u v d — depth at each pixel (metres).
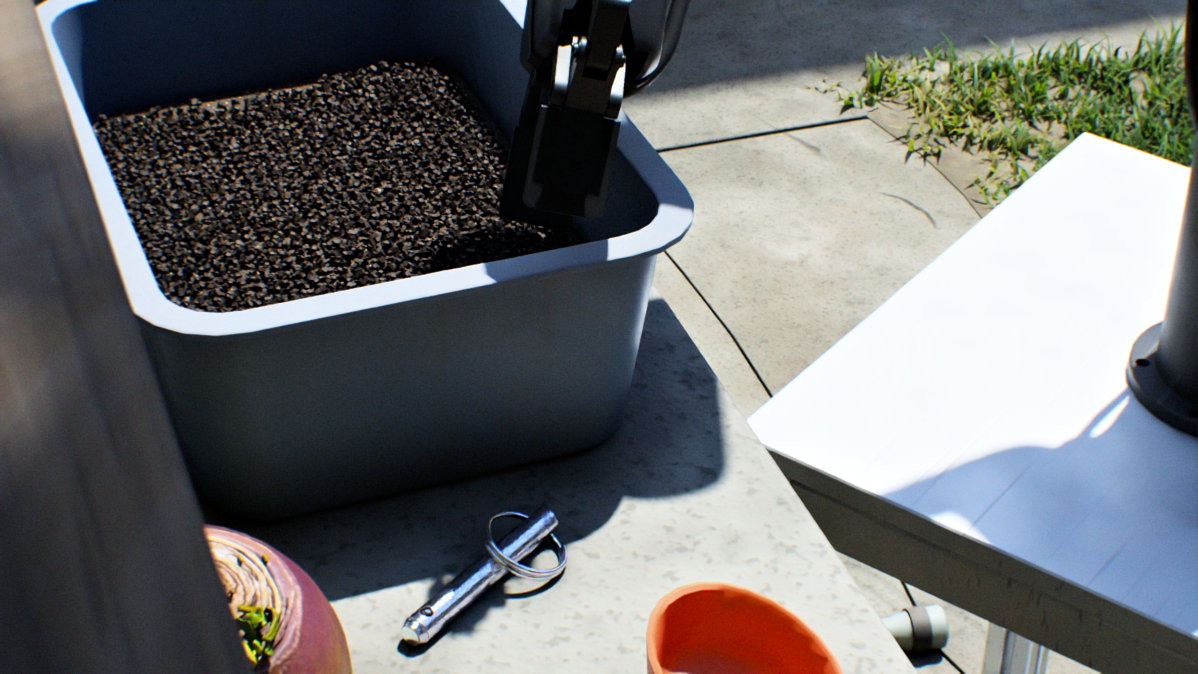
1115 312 1.396
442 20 1.187
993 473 1.260
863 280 2.699
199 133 1.129
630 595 0.940
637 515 0.983
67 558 0.219
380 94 1.156
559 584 0.945
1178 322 1.292
